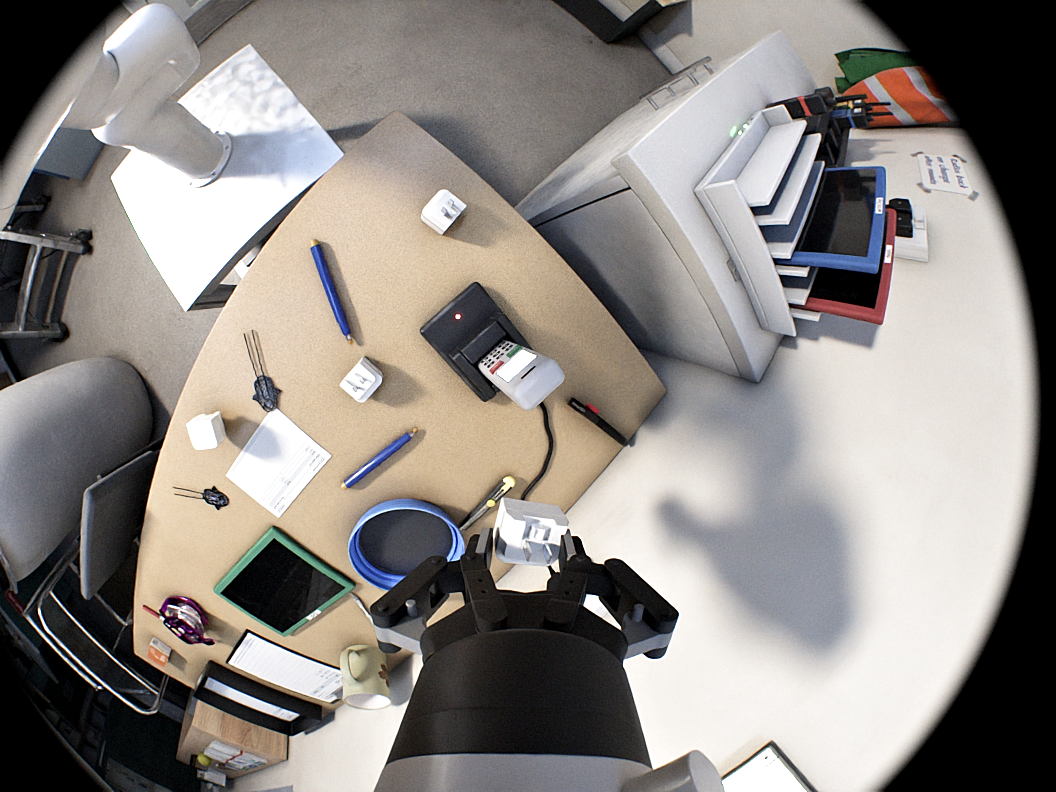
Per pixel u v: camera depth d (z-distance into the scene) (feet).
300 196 1.512
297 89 2.282
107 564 1.103
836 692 0.356
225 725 1.672
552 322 1.500
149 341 2.648
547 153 3.375
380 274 1.237
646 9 1.879
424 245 1.249
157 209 1.141
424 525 1.619
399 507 1.447
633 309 1.827
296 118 1.280
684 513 1.311
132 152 0.865
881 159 0.809
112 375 2.113
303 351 1.237
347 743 1.635
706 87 0.793
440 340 1.324
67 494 1.174
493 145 3.197
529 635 0.270
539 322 1.483
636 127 1.489
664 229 1.047
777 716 0.464
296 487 1.388
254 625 1.549
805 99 0.627
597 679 0.220
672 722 0.723
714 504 1.216
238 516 1.339
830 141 0.891
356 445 1.420
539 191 2.550
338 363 1.296
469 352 1.251
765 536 0.947
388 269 1.240
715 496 1.234
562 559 0.604
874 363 0.804
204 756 1.505
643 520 1.462
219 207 1.321
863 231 0.549
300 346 1.227
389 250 1.217
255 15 1.446
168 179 1.099
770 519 0.967
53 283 1.592
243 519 1.352
